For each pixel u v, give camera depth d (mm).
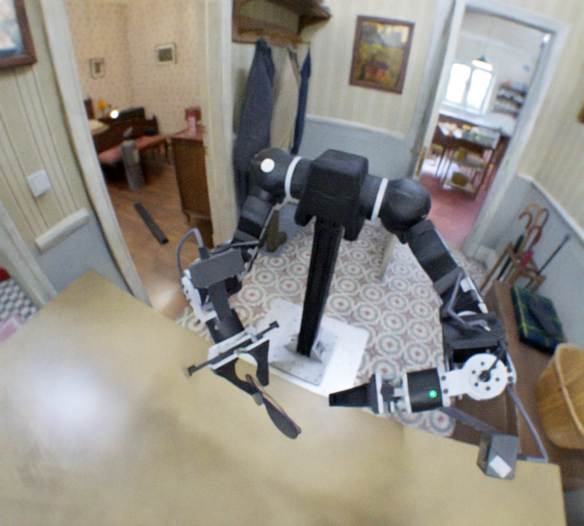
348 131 2214
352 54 1764
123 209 2634
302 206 568
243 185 1817
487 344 296
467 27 3941
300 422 545
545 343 895
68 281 838
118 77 4200
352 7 1537
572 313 998
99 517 324
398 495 415
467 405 1095
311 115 2242
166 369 614
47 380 520
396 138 2069
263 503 404
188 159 1971
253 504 401
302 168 549
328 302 1841
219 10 1014
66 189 733
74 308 715
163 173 3400
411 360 1503
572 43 1010
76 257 851
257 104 1386
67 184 731
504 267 1595
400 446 500
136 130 3324
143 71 4317
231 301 1789
